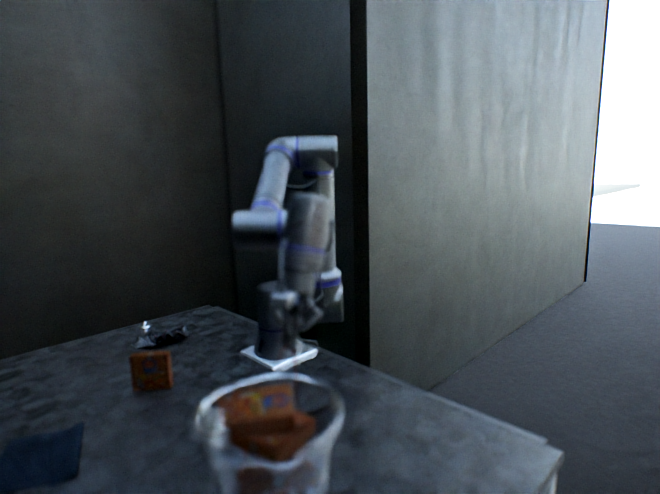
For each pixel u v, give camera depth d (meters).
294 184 2.371
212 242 2.843
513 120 3.273
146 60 2.419
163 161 2.551
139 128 2.432
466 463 1.063
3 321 2.079
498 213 3.264
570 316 4.147
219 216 2.859
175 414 1.316
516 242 3.581
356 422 1.249
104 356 1.759
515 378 2.953
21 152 2.056
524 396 2.718
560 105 3.975
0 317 2.069
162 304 2.644
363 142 2.118
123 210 2.419
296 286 0.899
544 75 3.617
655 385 2.811
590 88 4.576
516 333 3.756
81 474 1.059
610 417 2.467
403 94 2.257
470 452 1.104
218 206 2.846
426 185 2.510
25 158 2.070
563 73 3.939
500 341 3.591
